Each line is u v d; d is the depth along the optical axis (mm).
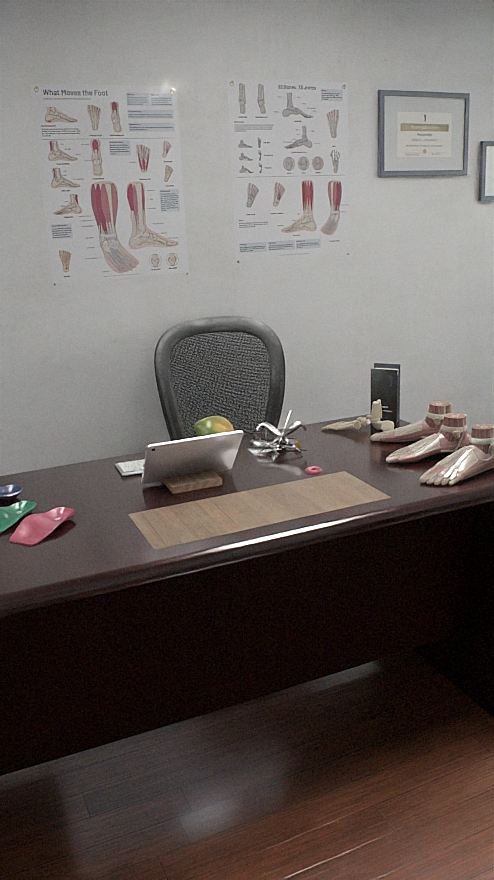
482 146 3145
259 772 1944
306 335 3045
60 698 1678
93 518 1680
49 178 2483
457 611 2124
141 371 2794
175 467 1849
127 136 2552
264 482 1857
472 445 1841
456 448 1954
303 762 1973
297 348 3043
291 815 1797
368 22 2809
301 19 2699
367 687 2275
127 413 2814
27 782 1939
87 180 2535
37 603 1364
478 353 3443
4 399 2612
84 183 2534
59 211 2523
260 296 2917
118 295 2685
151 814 1818
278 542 1548
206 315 2844
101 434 2793
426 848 1680
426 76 2969
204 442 1795
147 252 2684
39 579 1403
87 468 2022
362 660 2023
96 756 2028
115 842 1737
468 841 1692
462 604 2125
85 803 1861
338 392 3179
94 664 1691
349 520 1618
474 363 3448
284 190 2840
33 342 2604
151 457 1774
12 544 1562
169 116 2593
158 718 1801
